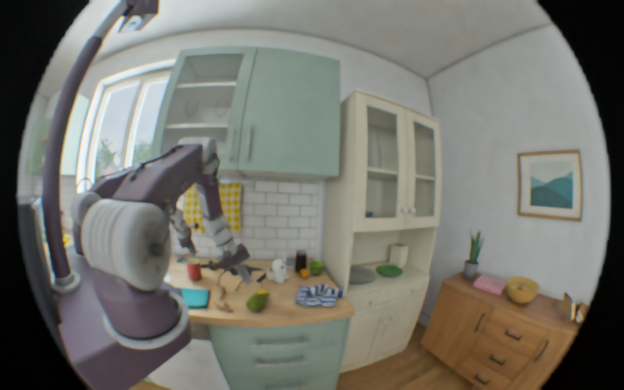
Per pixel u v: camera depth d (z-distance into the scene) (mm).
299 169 848
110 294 86
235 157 766
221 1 653
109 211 111
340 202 1007
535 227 556
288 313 605
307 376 627
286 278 905
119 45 543
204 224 512
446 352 742
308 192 1211
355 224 862
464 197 1231
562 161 313
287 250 1186
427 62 1245
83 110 526
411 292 1019
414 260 1210
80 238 164
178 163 242
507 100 695
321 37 1187
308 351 620
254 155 789
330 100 876
